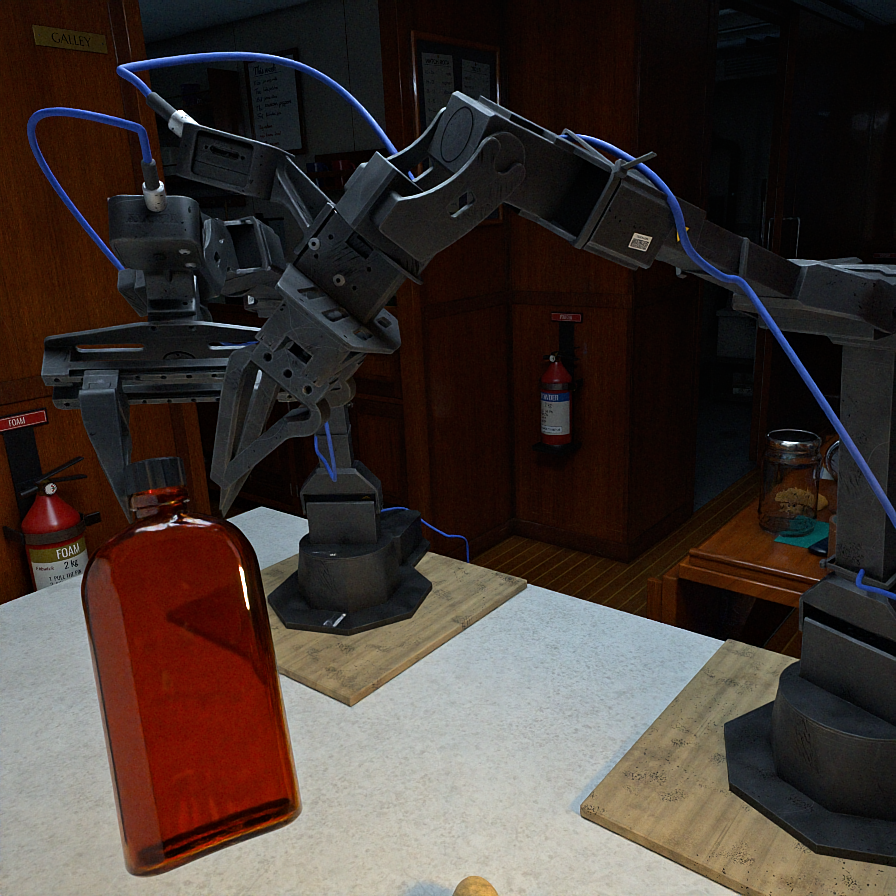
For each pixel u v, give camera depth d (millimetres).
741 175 5064
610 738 816
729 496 3604
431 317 2703
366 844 696
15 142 1652
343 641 995
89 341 503
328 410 408
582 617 1052
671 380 3064
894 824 667
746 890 628
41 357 1750
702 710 834
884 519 636
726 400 5257
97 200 1794
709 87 2922
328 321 363
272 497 3454
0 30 1606
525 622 1045
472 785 759
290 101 3464
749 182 5045
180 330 506
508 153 385
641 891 638
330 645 988
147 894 658
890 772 659
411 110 2493
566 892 640
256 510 1481
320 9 3250
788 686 726
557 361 2870
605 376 2861
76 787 784
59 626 1093
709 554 1251
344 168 3269
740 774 728
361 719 863
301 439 3238
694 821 689
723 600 1460
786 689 722
